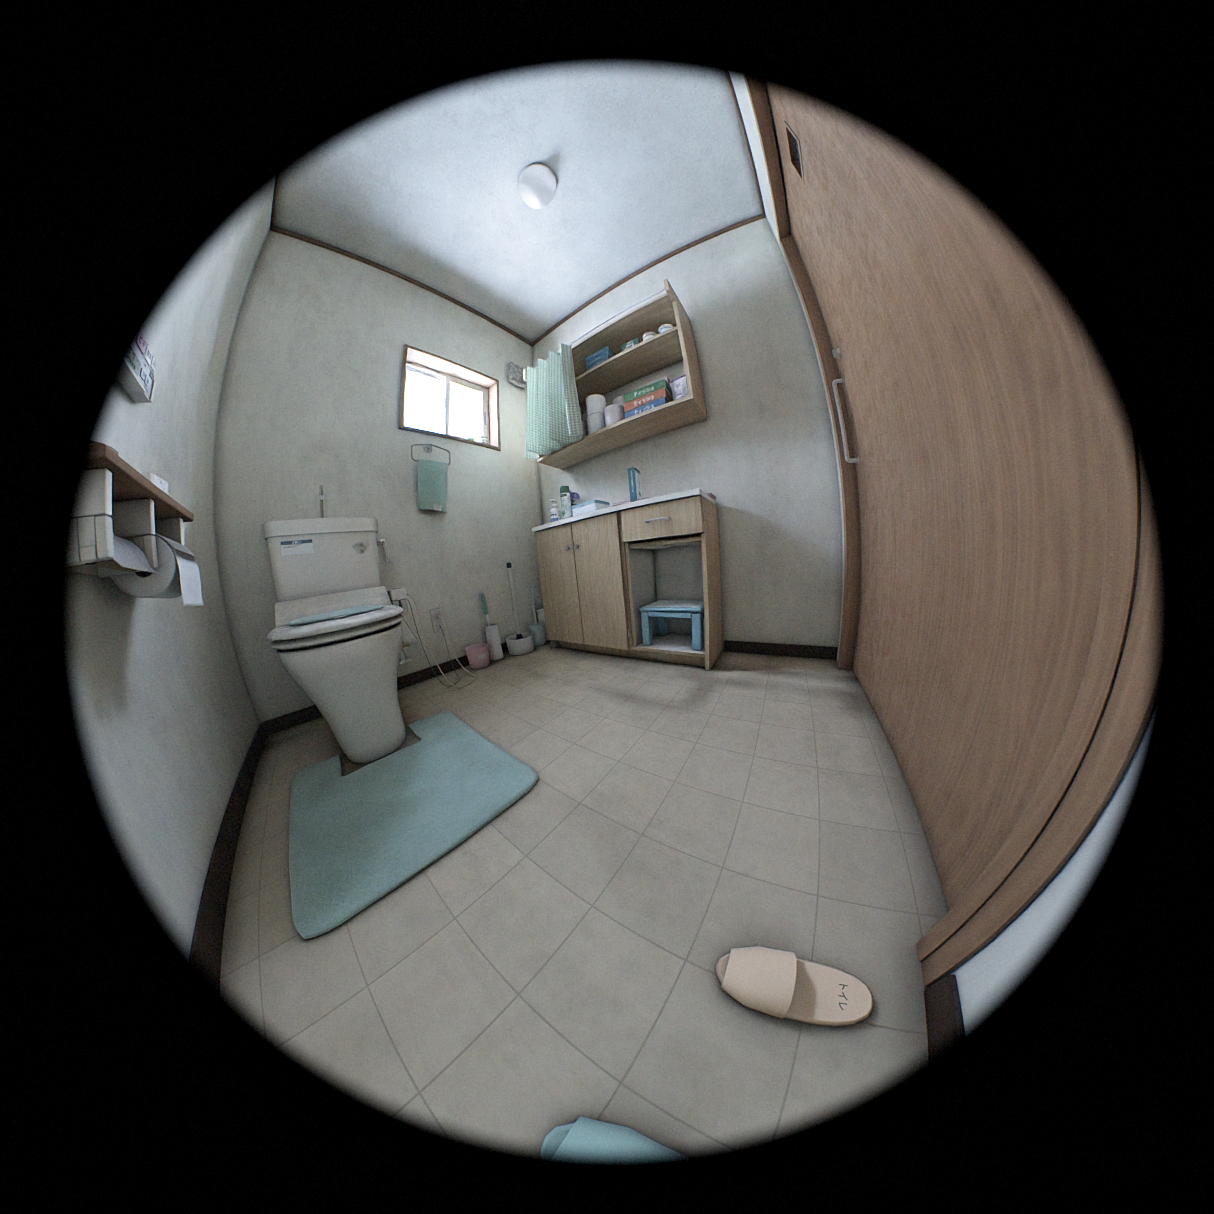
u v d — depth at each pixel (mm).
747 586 1283
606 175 526
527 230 782
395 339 945
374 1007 114
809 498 1036
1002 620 193
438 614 1376
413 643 1217
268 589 701
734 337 1007
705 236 852
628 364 1212
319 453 806
